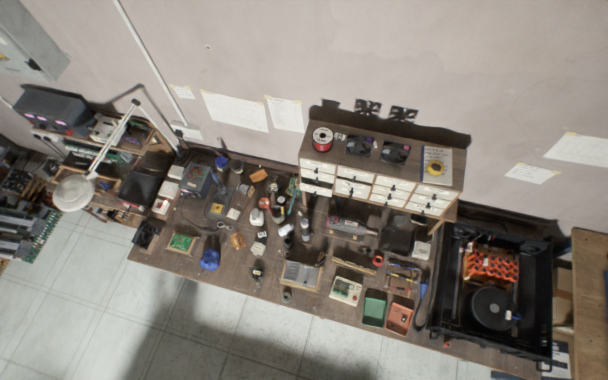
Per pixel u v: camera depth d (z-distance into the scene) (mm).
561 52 939
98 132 1921
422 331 1606
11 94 2185
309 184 1449
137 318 2477
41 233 2688
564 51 934
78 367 2365
